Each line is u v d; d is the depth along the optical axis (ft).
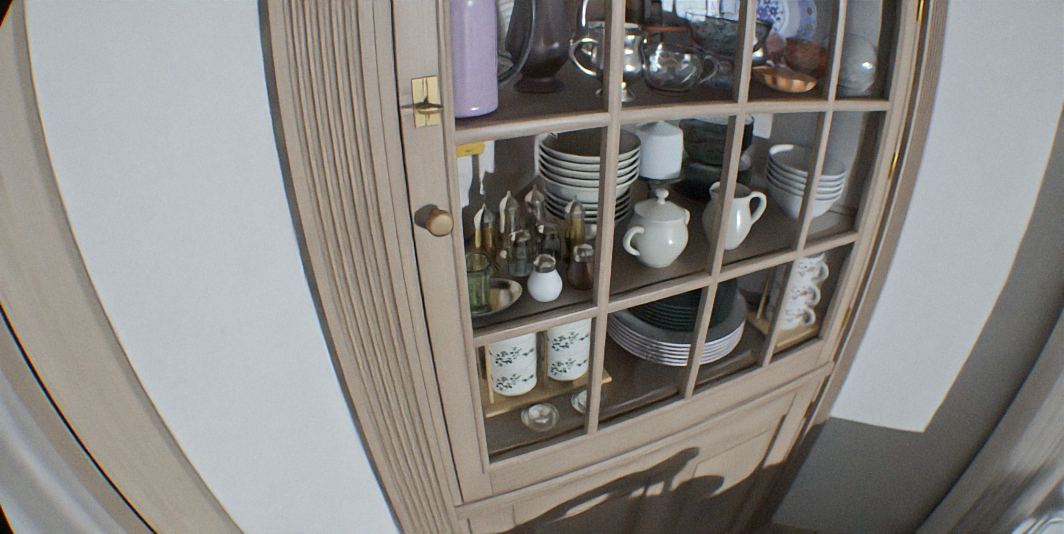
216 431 1.317
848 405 3.735
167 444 1.076
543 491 2.603
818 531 4.575
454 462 2.288
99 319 0.862
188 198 1.123
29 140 0.607
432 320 1.829
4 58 0.489
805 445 3.837
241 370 1.403
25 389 0.692
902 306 3.167
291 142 1.295
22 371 0.686
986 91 2.249
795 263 2.531
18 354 0.675
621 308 2.174
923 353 3.251
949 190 2.657
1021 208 2.445
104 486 0.911
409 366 1.841
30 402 0.704
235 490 1.401
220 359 1.316
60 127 0.711
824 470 4.160
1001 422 2.994
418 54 1.360
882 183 2.542
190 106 1.056
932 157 2.619
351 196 1.462
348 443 1.995
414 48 1.347
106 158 0.855
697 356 2.564
